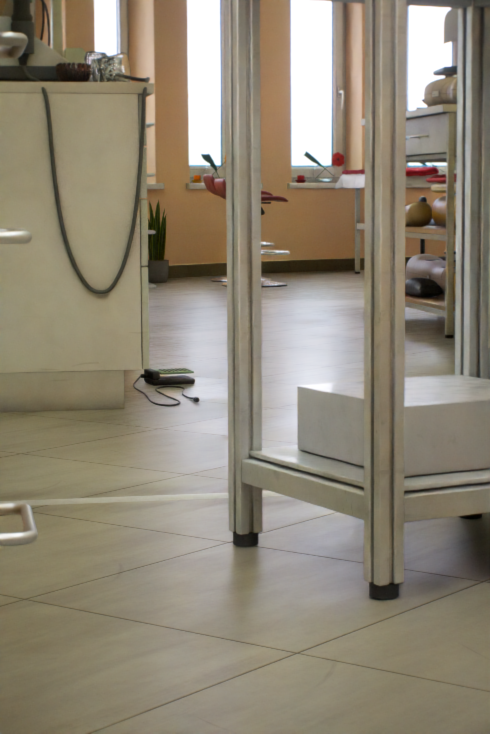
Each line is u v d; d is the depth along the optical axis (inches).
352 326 266.88
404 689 72.83
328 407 98.13
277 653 78.58
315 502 93.68
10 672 75.78
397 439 87.90
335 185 436.28
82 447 142.22
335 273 437.54
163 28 410.04
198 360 214.74
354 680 74.19
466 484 92.05
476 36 106.63
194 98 429.89
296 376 195.55
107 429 152.89
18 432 151.35
